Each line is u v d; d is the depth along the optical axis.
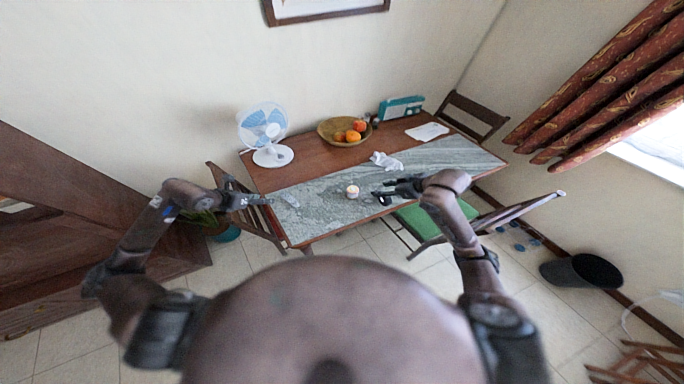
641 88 0.767
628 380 0.998
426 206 0.509
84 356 1.223
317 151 1.220
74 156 0.924
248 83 0.949
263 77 0.953
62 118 0.790
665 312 1.198
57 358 1.219
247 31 0.785
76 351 1.238
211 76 0.866
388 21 0.958
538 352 0.294
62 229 0.772
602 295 1.385
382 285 0.319
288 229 0.920
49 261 0.890
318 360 0.260
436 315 0.295
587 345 1.228
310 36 0.884
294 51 0.910
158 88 0.829
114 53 0.695
